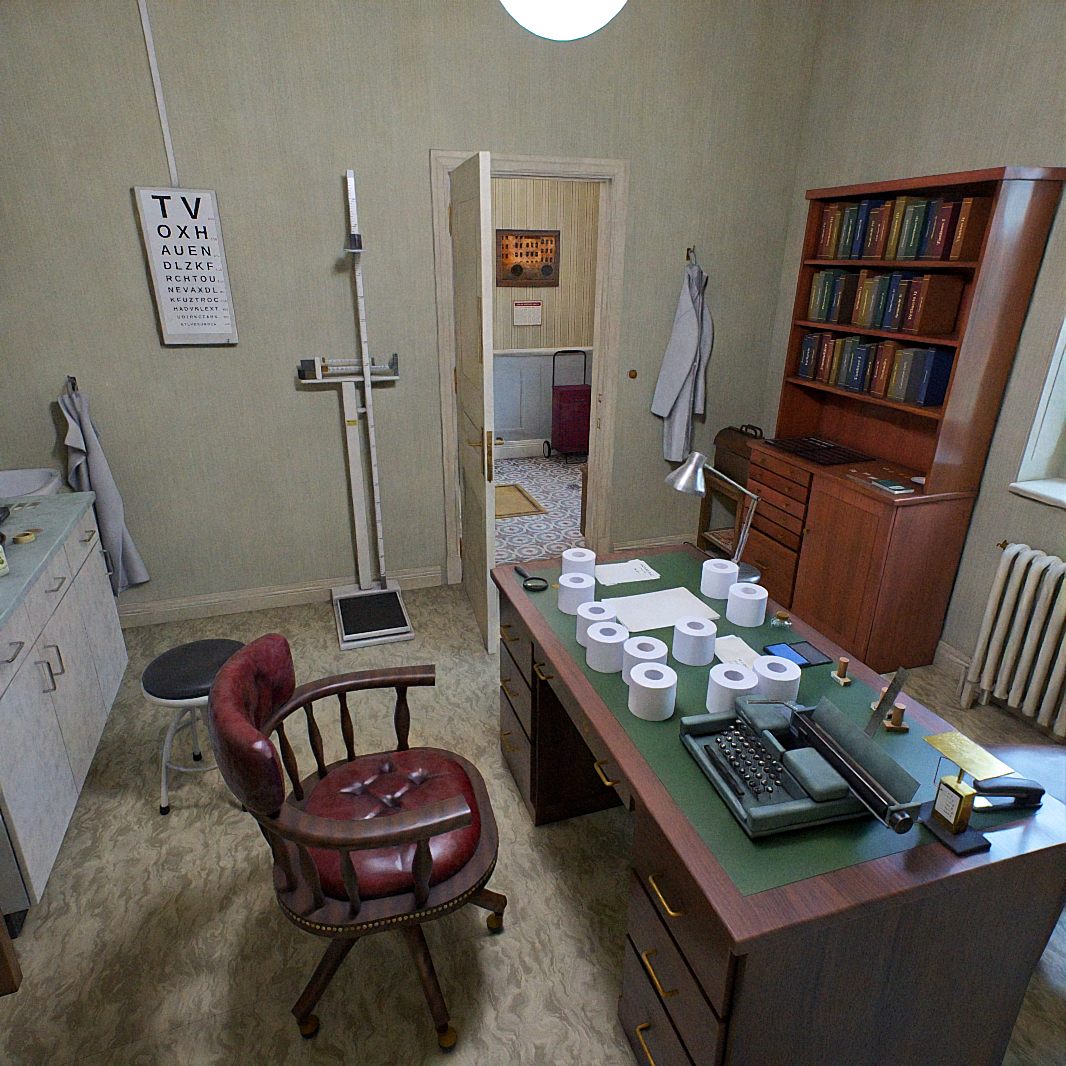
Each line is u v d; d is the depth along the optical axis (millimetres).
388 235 3369
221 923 2061
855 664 1921
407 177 3309
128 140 2949
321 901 1572
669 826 1377
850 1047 1420
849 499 3160
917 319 2972
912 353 3012
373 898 1596
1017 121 2772
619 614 2155
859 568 3145
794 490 3501
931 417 2903
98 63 2841
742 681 1672
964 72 2954
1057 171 2574
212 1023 1808
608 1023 1807
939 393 3007
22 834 1945
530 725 2273
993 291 2694
